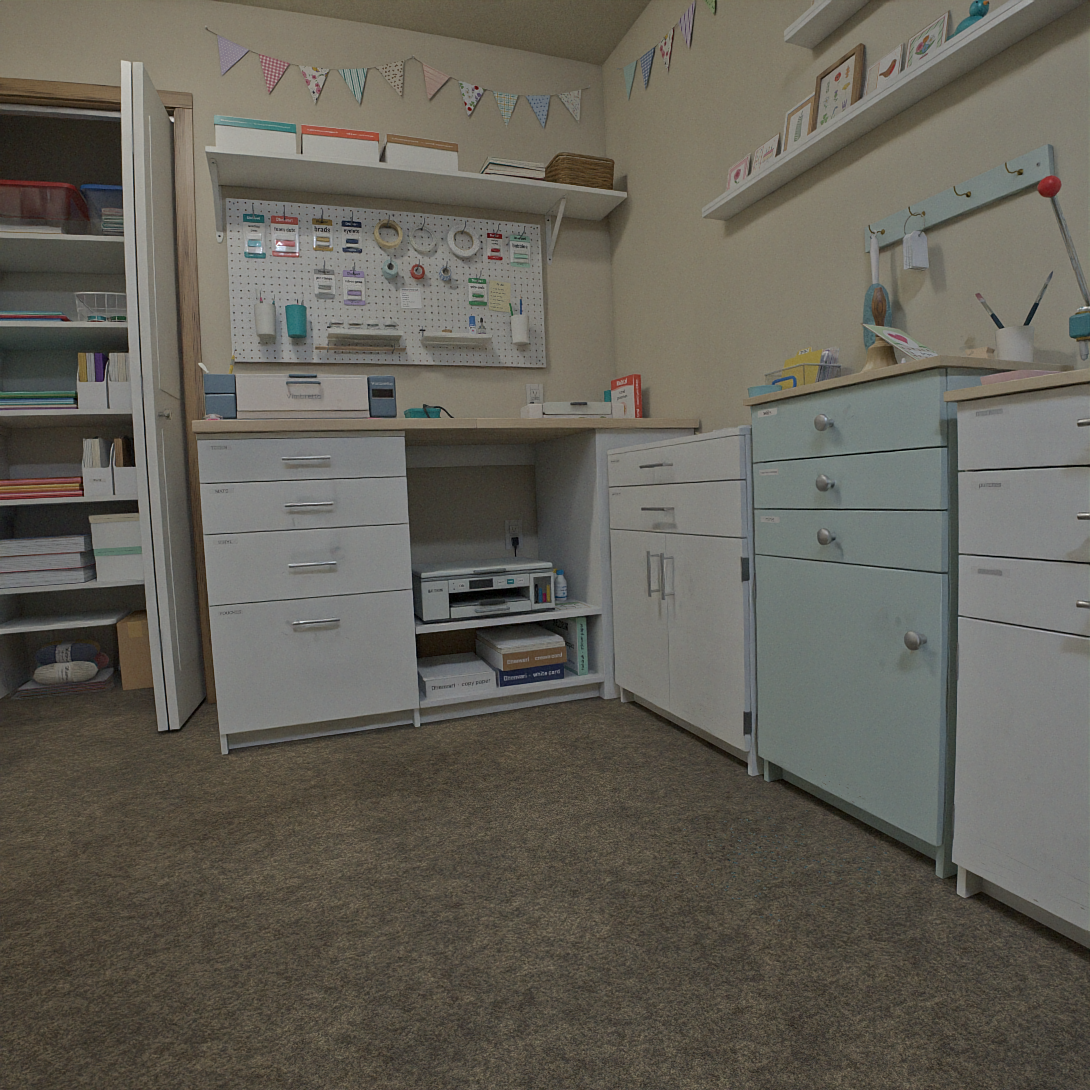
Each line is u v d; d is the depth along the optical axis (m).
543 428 2.087
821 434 1.292
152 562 1.978
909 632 1.096
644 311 2.570
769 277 1.904
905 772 1.148
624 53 2.565
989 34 1.166
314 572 1.885
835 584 1.283
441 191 2.433
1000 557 0.959
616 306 2.778
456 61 2.533
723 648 1.617
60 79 2.078
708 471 1.631
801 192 1.758
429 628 2.006
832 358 1.620
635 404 2.532
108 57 2.124
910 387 1.095
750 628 1.545
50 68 2.066
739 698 1.568
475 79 2.563
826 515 1.294
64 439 2.743
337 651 1.917
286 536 1.855
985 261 1.300
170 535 2.055
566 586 2.397
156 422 1.974
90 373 2.474
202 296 2.272
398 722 2.044
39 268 2.634
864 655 1.224
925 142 1.398
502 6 2.361
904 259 1.402
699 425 2.282
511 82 2.613
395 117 2.465
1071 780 0.865
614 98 2.667
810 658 1.358
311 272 2.370
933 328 1.425
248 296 2.302
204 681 2.368
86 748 1.901
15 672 2.607
